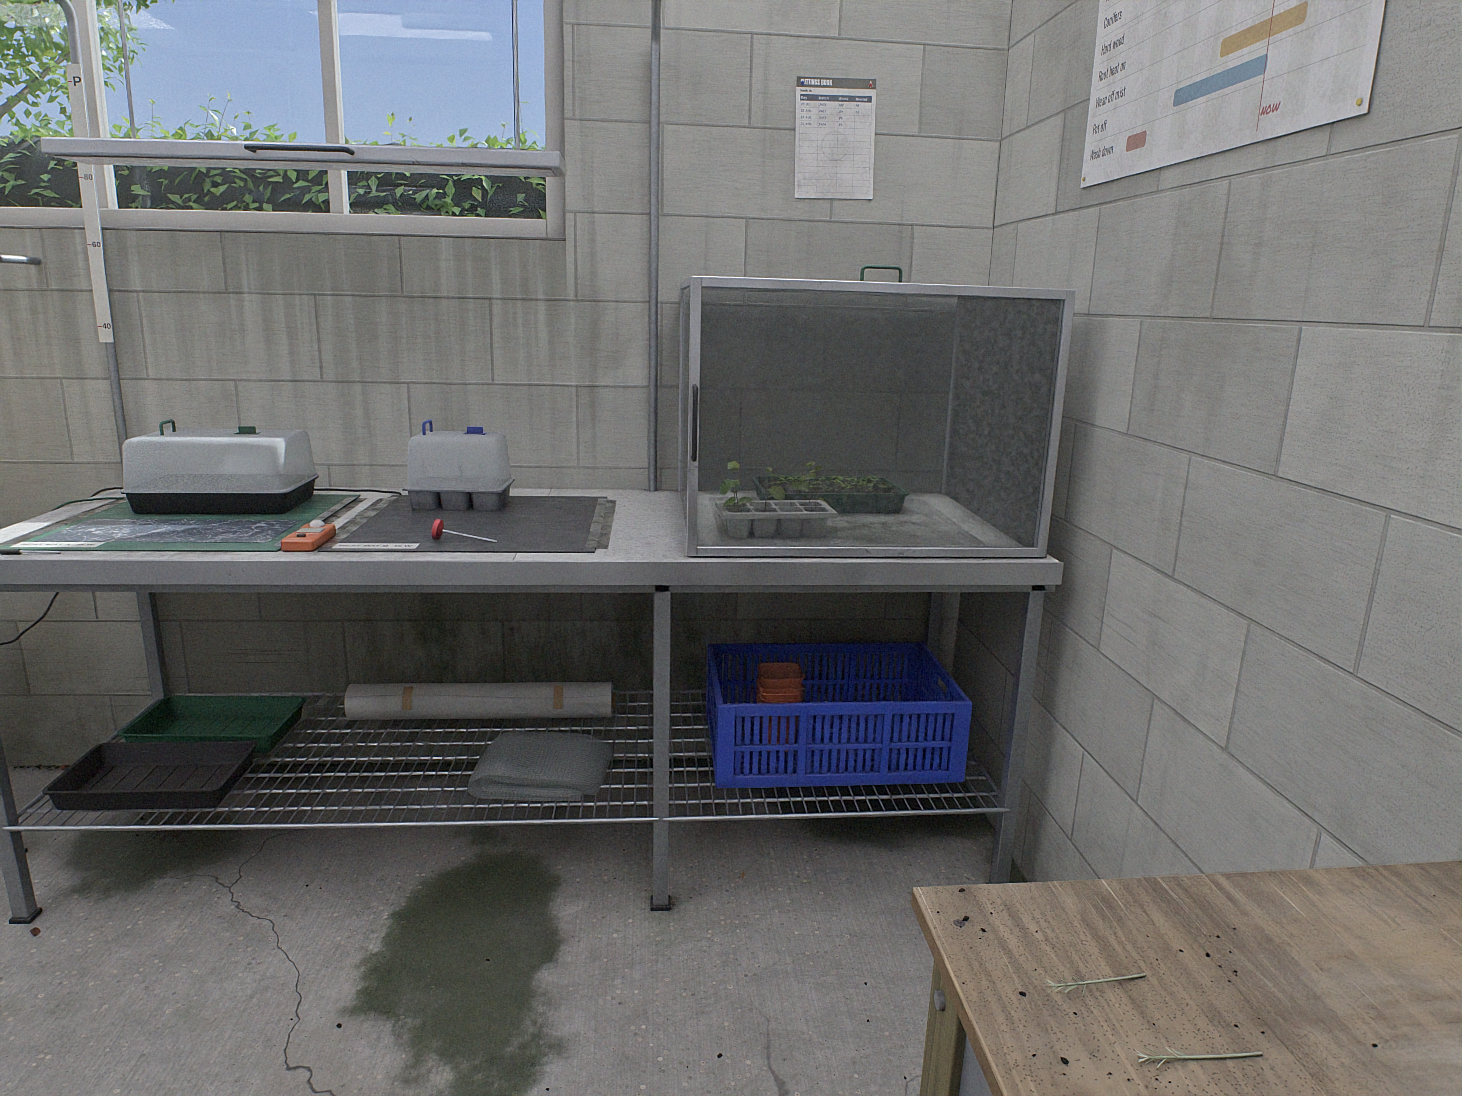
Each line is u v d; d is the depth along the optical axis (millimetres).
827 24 2321
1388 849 1132
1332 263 1233
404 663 2649
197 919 2005
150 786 2082
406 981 1849
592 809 2512
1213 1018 627
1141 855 1721
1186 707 1580
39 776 2565
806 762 2170
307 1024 1726
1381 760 1146
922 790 2664
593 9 2261
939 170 2439
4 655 2532
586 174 2359
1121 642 1805
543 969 1899
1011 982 660
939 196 2456
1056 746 2094
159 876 2148
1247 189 1414
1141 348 1732
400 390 2453
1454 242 1037
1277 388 1348
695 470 1847
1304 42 1274
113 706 2600
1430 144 1068
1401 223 1114
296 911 2047
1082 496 1974
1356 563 1192
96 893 2075
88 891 2080
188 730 2358
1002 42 2370
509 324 2437
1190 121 1559
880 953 1979
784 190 2415
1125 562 1791
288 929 1987
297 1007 1767
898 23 2335
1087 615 1948
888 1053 1707
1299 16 1284
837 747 2160
